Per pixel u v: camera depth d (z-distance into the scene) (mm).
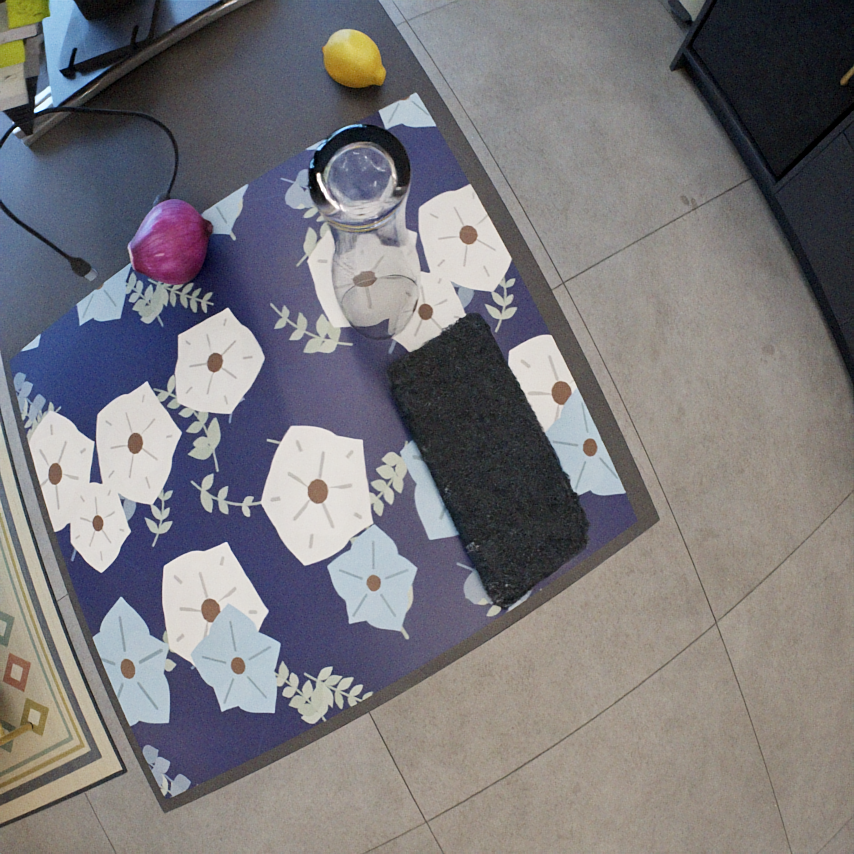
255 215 472
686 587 1220
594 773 1171
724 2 1050
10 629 1193
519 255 469
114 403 453
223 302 463
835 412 1269
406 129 482
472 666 1202
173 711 425
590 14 1400
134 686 426
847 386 1278
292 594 437
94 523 442
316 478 447
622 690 1194
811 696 1184
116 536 441
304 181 476
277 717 425
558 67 1373
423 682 1198
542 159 1337
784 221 1303
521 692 1195
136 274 467
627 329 1288
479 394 399
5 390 1268
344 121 484
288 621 434
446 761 1177
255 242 469
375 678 430
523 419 395
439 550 441
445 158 479
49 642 1192
